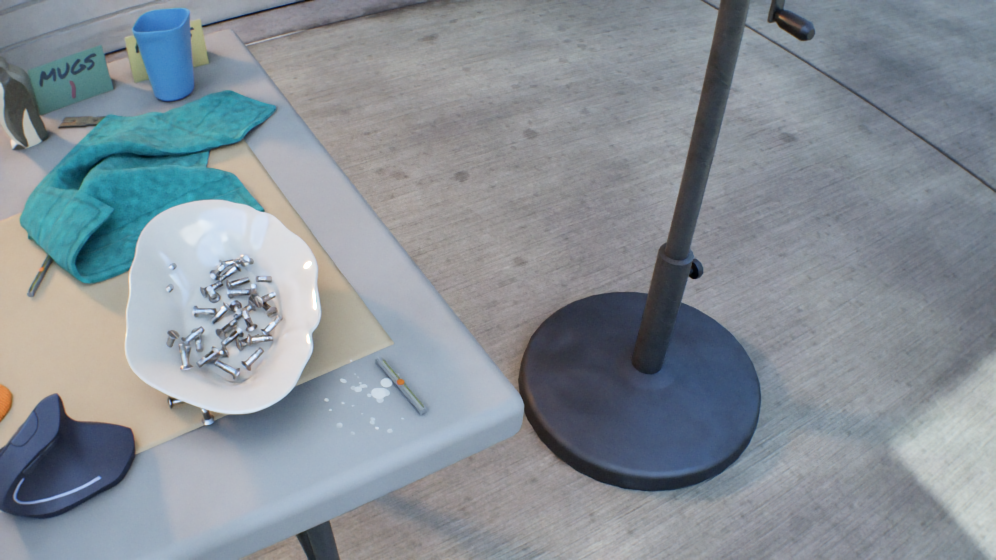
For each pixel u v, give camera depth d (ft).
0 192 2.533
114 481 1.732
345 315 2.191
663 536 4.414
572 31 8.915
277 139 2.797
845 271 6.150
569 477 4.685
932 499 4.602
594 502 4.566
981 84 8.961
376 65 8.125
